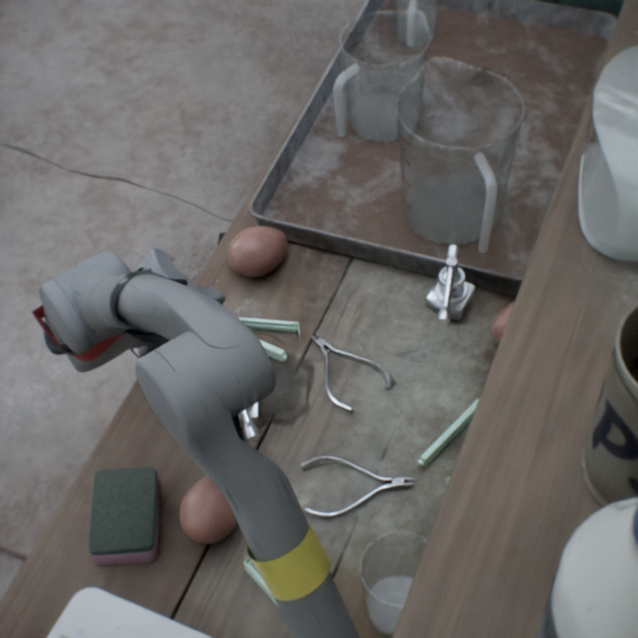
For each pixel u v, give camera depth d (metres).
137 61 2.921
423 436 1.148
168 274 1.082
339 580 1.048
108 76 2.885
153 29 3.010
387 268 1.304
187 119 2.757
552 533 0.520
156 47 2.957
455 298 1.231
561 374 0.579
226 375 0.679
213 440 0.692
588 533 0.349
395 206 1.365
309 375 1.206
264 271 1.275
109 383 2.233
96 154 2.688
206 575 1.058
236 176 2.613
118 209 2.559
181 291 0.719
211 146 2.687
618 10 1.638
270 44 2.941
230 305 1.277
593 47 1.551
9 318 2.358
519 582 0.504
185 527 1.047
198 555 1.072
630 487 0.497
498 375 0.581
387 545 1.068
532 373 0.580
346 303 1.271
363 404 1.178
